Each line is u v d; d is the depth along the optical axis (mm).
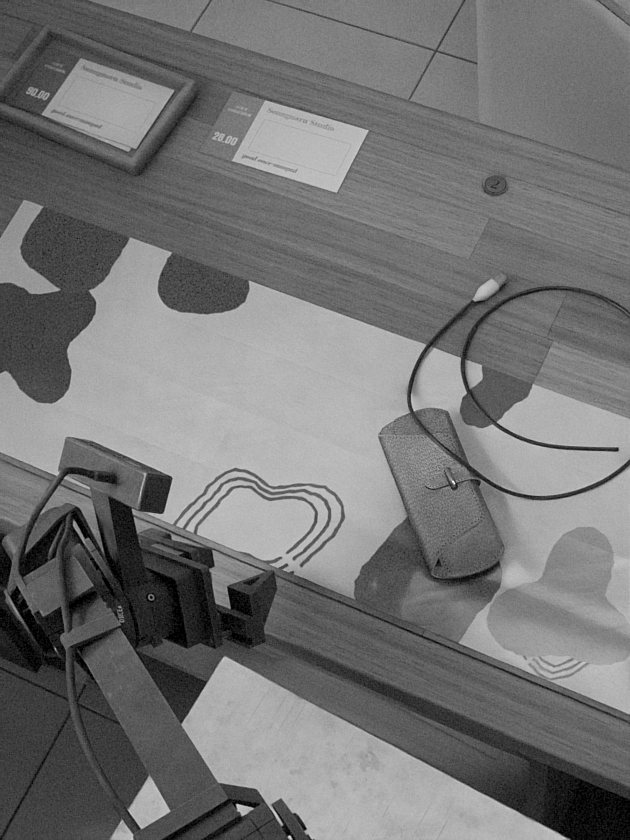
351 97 1762
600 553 1491
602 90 2346
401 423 1554
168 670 2343
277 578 1514
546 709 1431
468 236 1665
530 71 2489
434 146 1721
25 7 1872
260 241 1688
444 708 1442
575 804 2194
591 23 2253
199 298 1662
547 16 2341
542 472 1534
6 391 1635
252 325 1641
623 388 1567
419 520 1497
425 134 1729
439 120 1736
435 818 1430
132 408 1610
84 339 1654
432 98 2902
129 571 1306
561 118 2503
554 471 1533
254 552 1527
